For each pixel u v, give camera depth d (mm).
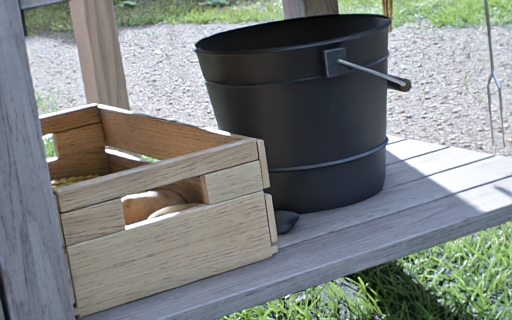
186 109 3252
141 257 1347
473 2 4166
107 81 2444
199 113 3180
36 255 1213
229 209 1393
